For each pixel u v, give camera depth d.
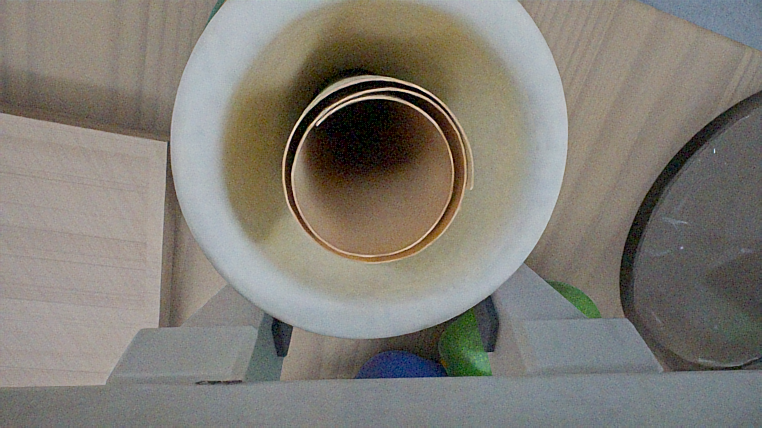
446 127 0.064
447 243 0.087
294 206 0.062
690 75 0.218
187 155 0.060
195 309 0.222
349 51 0.091
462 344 0.218
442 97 0.093
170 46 0.176
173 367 0.062
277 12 0.056
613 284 0.261
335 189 0.089
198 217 0.064
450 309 0.077
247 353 0.065
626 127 0.223
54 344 0.197
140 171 0.175
